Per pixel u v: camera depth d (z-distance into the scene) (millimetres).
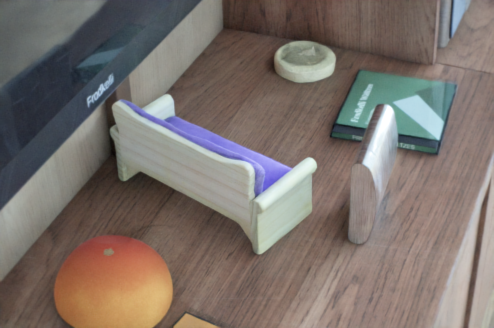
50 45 747
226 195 949
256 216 933
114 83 859
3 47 688
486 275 1471
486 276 1475
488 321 1737
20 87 720
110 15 825
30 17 712
